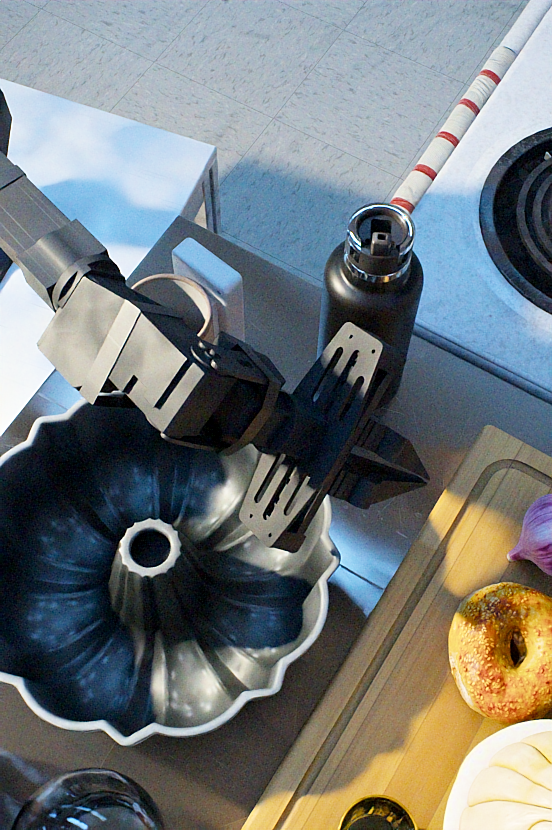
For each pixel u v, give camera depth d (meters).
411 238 0.706
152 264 0.950
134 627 0.775
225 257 0.956
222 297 0.772
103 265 0.635
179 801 0.742
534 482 0.814
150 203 1.140
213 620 0.788
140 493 0.843
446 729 0.728
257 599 0.806
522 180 1.020
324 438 0.660
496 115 1.041
